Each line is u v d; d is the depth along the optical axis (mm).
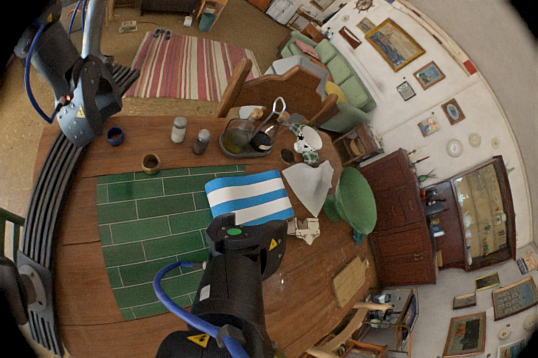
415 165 1882
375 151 1919
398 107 1935
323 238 608
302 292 477
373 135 2112
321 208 656
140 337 200
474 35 487
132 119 354
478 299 658
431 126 1604
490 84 753
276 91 527
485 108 944
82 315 134
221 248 182
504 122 751
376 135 2185
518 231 631
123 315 201
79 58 94
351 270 620
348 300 556
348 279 593
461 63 1015
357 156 2338
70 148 211
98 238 233
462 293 912
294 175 631
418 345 716
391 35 1648
